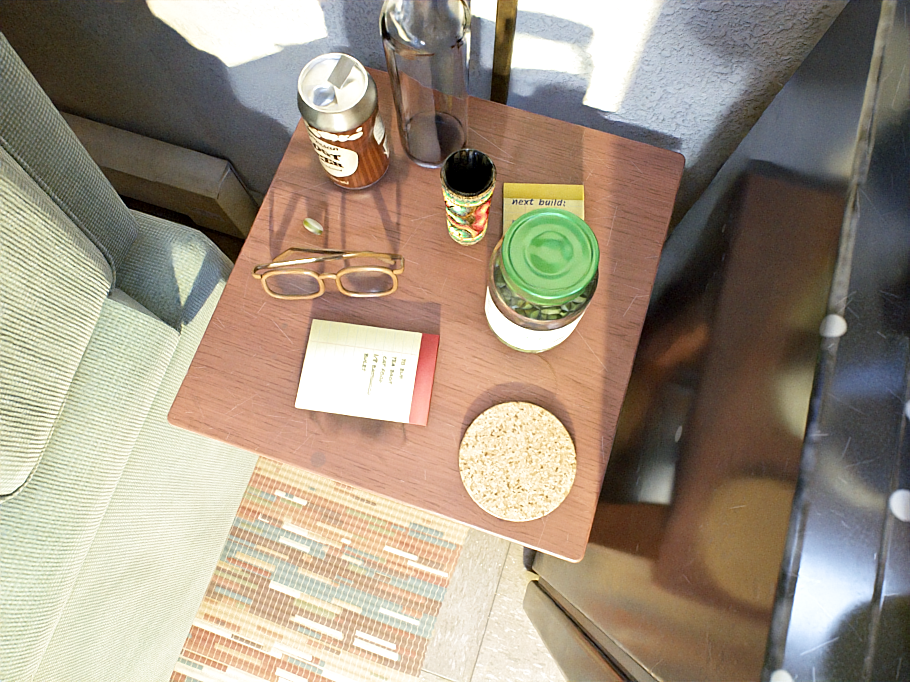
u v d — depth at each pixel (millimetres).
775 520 282
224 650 1019
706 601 327
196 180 1016
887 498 269
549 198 587
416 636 1023
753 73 527
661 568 410
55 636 556
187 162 1021
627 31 527
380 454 532
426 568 1049
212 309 655
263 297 571
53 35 844
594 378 548
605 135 612
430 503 521
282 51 711
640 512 498
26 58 934
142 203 1240
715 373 424
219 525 864
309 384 540
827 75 389
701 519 369
